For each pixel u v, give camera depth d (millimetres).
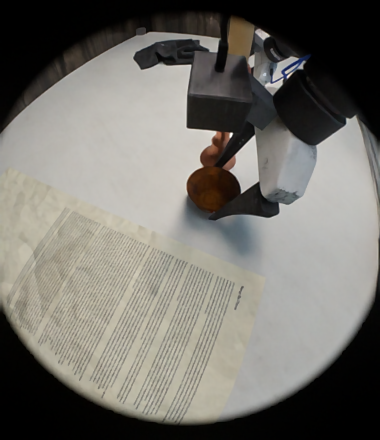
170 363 215
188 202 325
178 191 336
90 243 290
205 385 203
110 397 192
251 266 273
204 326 236
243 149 387
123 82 532
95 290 256
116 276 266
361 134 434
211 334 231
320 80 104
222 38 109
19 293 249
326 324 231
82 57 606
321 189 340
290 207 320
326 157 381
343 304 242
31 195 334
